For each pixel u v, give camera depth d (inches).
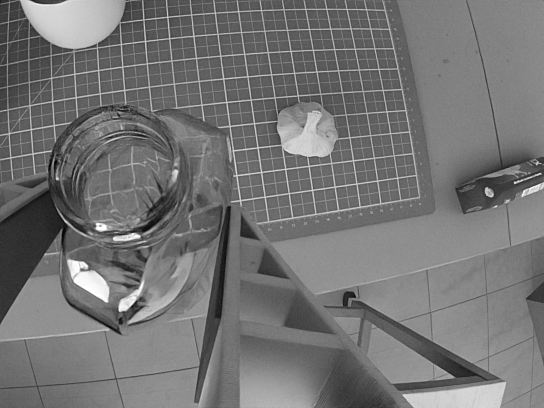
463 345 55.77
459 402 21.28
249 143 14.75
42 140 13.19
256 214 14.73
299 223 15.05
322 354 2.08
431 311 54.62
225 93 14.62
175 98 14.24
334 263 15.43
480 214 16.96
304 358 2.09
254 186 14.75
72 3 10.23
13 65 12.96
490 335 56.92
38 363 43.45
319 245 15.33
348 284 15.53
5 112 12.89
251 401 2.27
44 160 13.19
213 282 3.22
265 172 14.85
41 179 3.24
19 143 13.00
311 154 14.04
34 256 2.94
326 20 15.55
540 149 17.96
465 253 16.73
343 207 15.43
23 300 12.97
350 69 15.68
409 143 16.13
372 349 52.53
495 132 17.32
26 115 13.07
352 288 52.13
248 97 14.79
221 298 2.32
